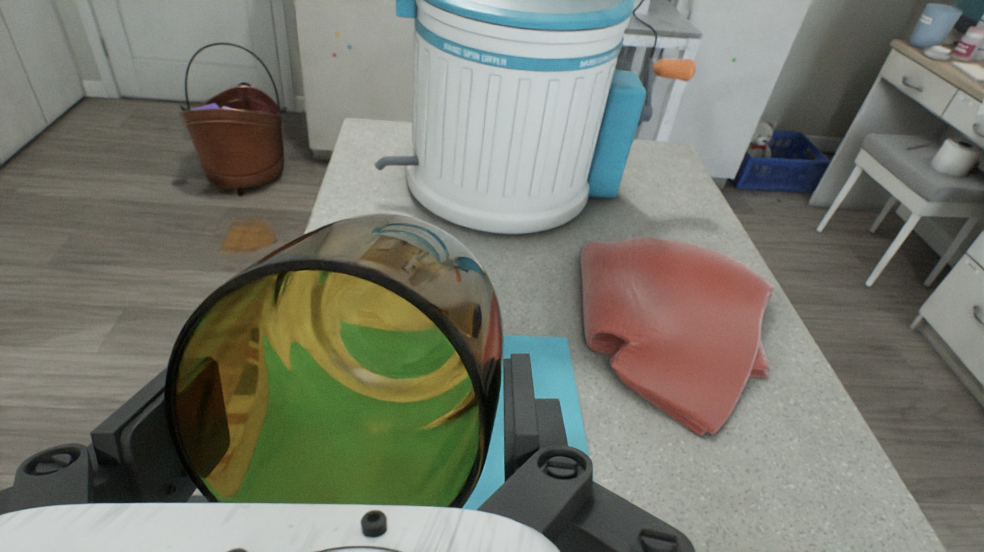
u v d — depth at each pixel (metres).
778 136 2.913
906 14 2.710
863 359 1.948
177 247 2.070
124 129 2.668
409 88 2.351
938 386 1.884
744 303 0.670
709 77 2.344
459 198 0.744
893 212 2.721
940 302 1.953
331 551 0.081
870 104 2.378
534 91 0.639
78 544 0.084
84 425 1.502
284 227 2.215
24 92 2.445
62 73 2.681
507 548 0.083
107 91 2.865
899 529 0.493
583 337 0.634
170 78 2.846
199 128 2.104
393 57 2.269
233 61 2.811
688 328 0.635
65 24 2.671
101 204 2.222
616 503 0.109
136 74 2.831
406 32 2.208
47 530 0.088
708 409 0.561
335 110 2.407
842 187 2.636
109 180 2.348
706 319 0.648
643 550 0.098
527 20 0.586
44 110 2.574
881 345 2.009
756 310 0.665
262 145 2.233
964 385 1.898
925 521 0.501
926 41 2.124
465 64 0.636
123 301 1.847
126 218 2.171
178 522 0.088
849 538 0.482
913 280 2.320
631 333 0.604
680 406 0.556
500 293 0.677
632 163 0.949
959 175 2.026
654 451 0.530
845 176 2.599
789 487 0.514
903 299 2.219
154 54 2.783
